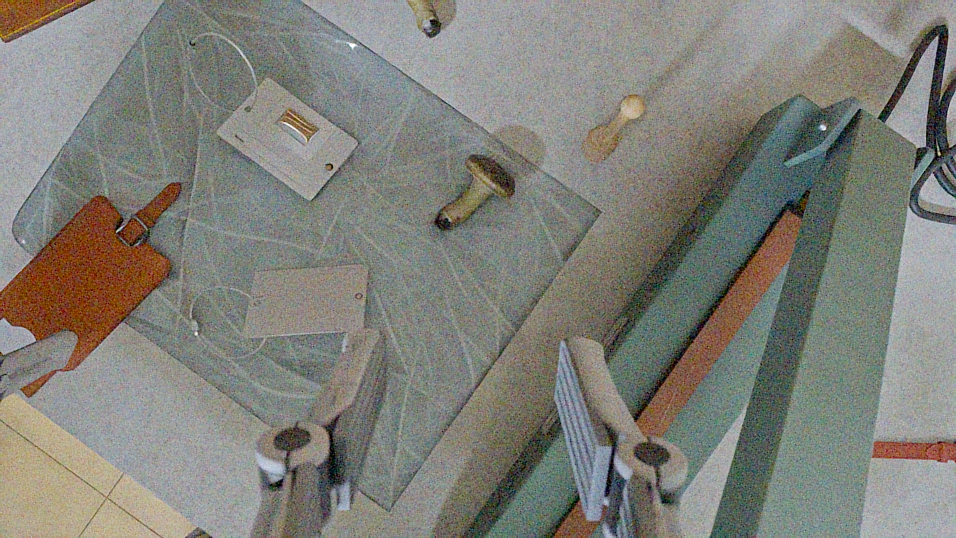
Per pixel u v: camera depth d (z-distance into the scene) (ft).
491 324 1.434
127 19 1.453
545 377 1.431
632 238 1.426
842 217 0.928
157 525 4.108
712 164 1.422
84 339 1.433
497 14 1.433
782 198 1.224
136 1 1.452
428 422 1.437
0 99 1.460
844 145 1.062
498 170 1.339
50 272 1.433
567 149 1.429
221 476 1.448
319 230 1.443
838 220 0.921
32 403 1.458
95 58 1.455
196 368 1.449
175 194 1.443
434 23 1.383
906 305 1.412
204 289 1.449
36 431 4.127
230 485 1.448
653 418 1.213
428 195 1.437
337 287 1.396
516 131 1.432
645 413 1.214
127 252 1.426
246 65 1.447
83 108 1.455
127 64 1.453
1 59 1.460
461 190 1.435
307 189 1.392
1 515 4.133
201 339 1.449
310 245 1.443
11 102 1.459
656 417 1.213
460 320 1.435
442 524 1.436
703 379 1.227
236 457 1.447
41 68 1.458
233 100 1.447
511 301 1.433
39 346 1.257
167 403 1.451
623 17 1.426
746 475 0.699
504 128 1.433
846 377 0.771
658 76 1.425
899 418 1.412
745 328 1.225
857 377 0.777
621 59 1.427
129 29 1.453
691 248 1.229
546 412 1.431
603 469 0.515
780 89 1.418
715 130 1.422
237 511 1.447
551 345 1.430
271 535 0.405
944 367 1.410
